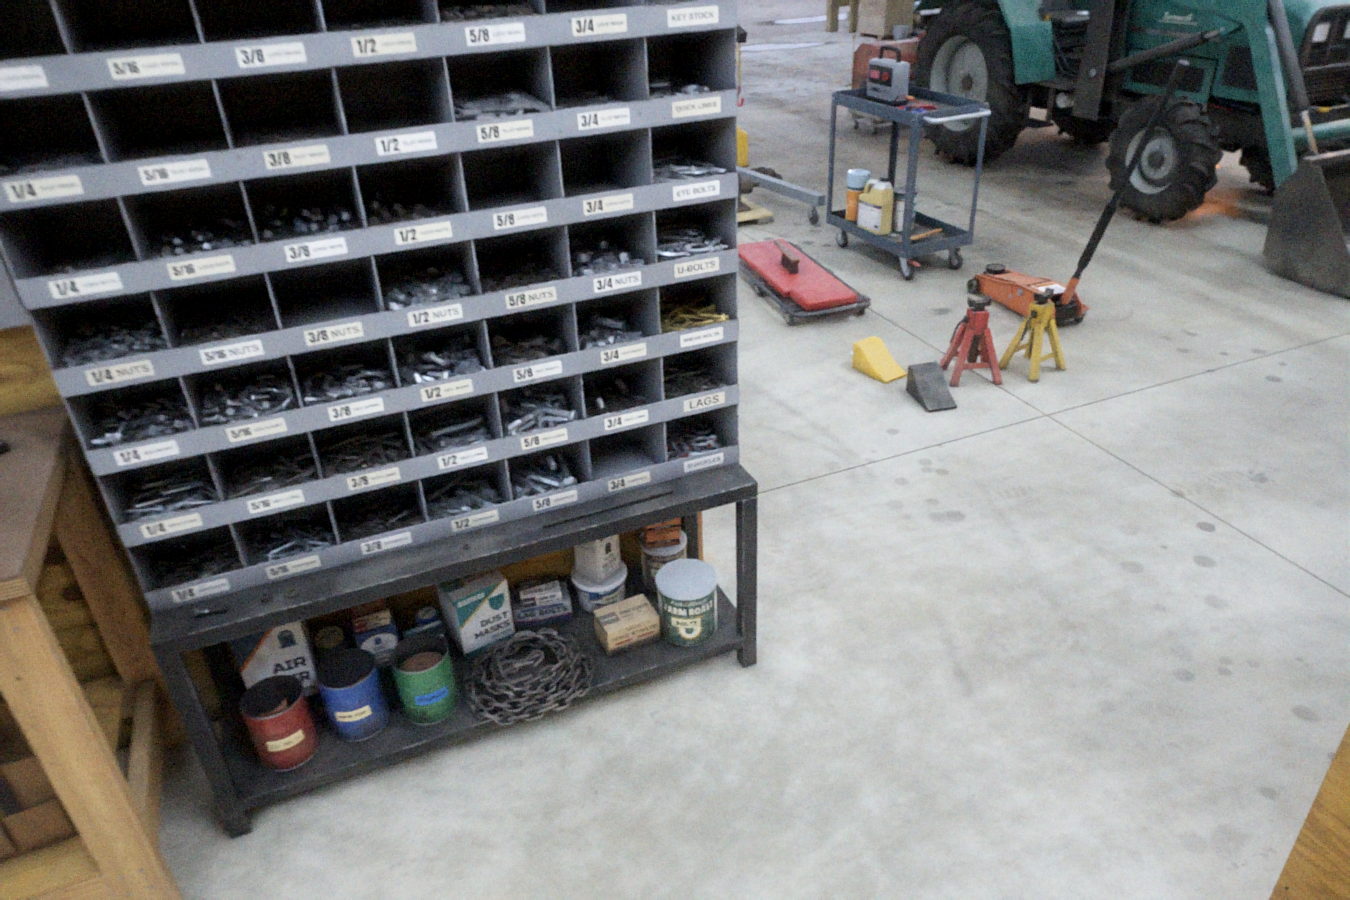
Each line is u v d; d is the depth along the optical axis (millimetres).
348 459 1929
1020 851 1949
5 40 1588
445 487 2113
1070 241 5196
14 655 1481
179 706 1852
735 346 2099
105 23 1630
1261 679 2334
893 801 2068
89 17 1617
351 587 1891
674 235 2064
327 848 2023
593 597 2460
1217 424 3416
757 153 7237
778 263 4764
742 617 2357
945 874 1910
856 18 12939
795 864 1944
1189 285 4573
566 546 2039
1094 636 2490
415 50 1566
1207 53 5157
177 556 1974
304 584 1906
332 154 1590
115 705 2093
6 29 1582
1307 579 2654
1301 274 4514
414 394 1845
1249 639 2457
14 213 1580
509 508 2052
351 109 1841
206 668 2289
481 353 1956
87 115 1680
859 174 5001
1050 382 3754
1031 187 6133
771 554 2856
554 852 1992
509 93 1766
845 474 3228
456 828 2054
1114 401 3597
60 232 1746
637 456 2280
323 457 1949
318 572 1939
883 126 7869
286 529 2053
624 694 2379
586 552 2432
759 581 2746
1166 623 2522
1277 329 4097
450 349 2023
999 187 6166
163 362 1638
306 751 2092
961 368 3732
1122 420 3469
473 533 2037
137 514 1797
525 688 2195
